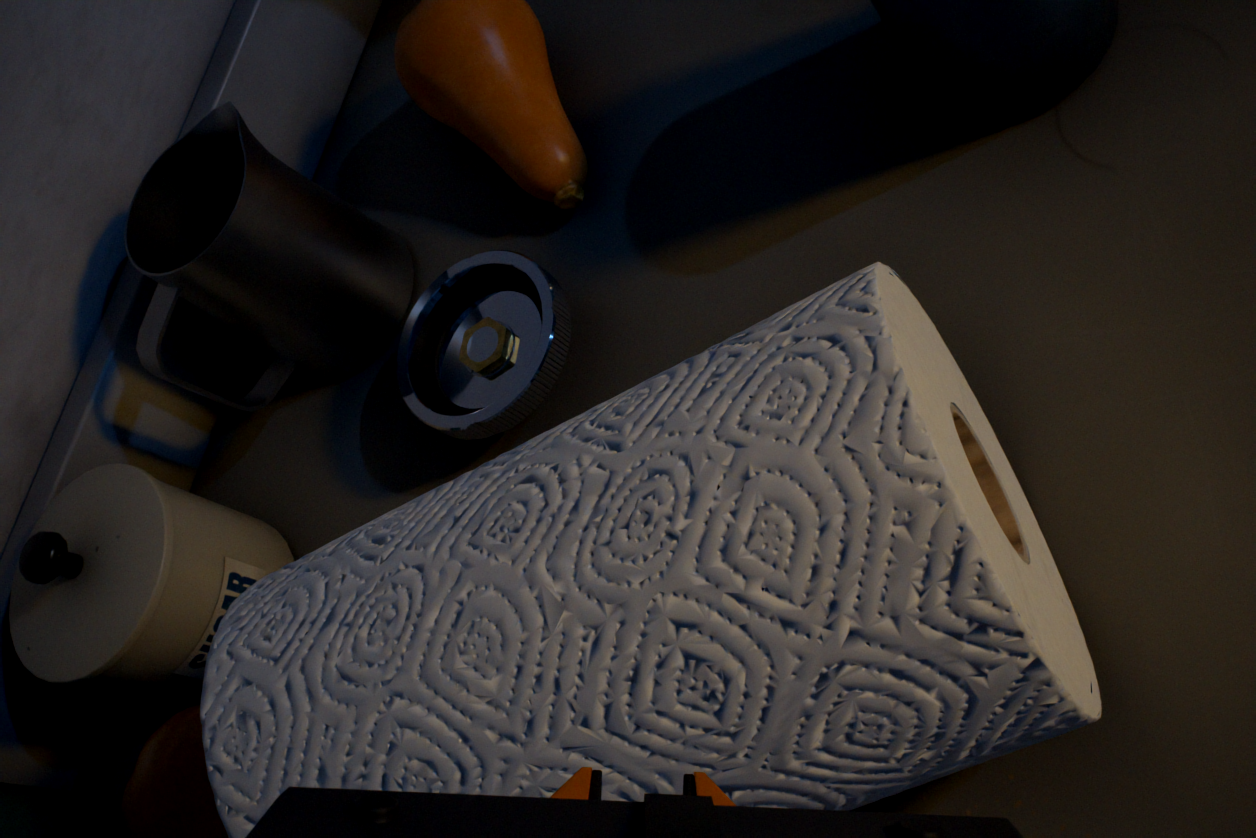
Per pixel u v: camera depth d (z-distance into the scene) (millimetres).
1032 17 420
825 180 505
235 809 369
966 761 334
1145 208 435
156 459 611
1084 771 383
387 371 591
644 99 569
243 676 380
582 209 565
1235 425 396
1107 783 379
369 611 364
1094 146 452
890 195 488
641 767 330
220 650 393
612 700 326
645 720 325
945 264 466
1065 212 449
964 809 397
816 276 492
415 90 572
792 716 317
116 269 605
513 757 338
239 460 620
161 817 478
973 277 458
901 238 479
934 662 304
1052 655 315
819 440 311
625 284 538
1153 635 387
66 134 576
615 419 357
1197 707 374
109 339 588
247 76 625
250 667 380
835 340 324
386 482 567
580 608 330
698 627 317
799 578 307
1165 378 412
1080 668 349
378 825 166
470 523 361
